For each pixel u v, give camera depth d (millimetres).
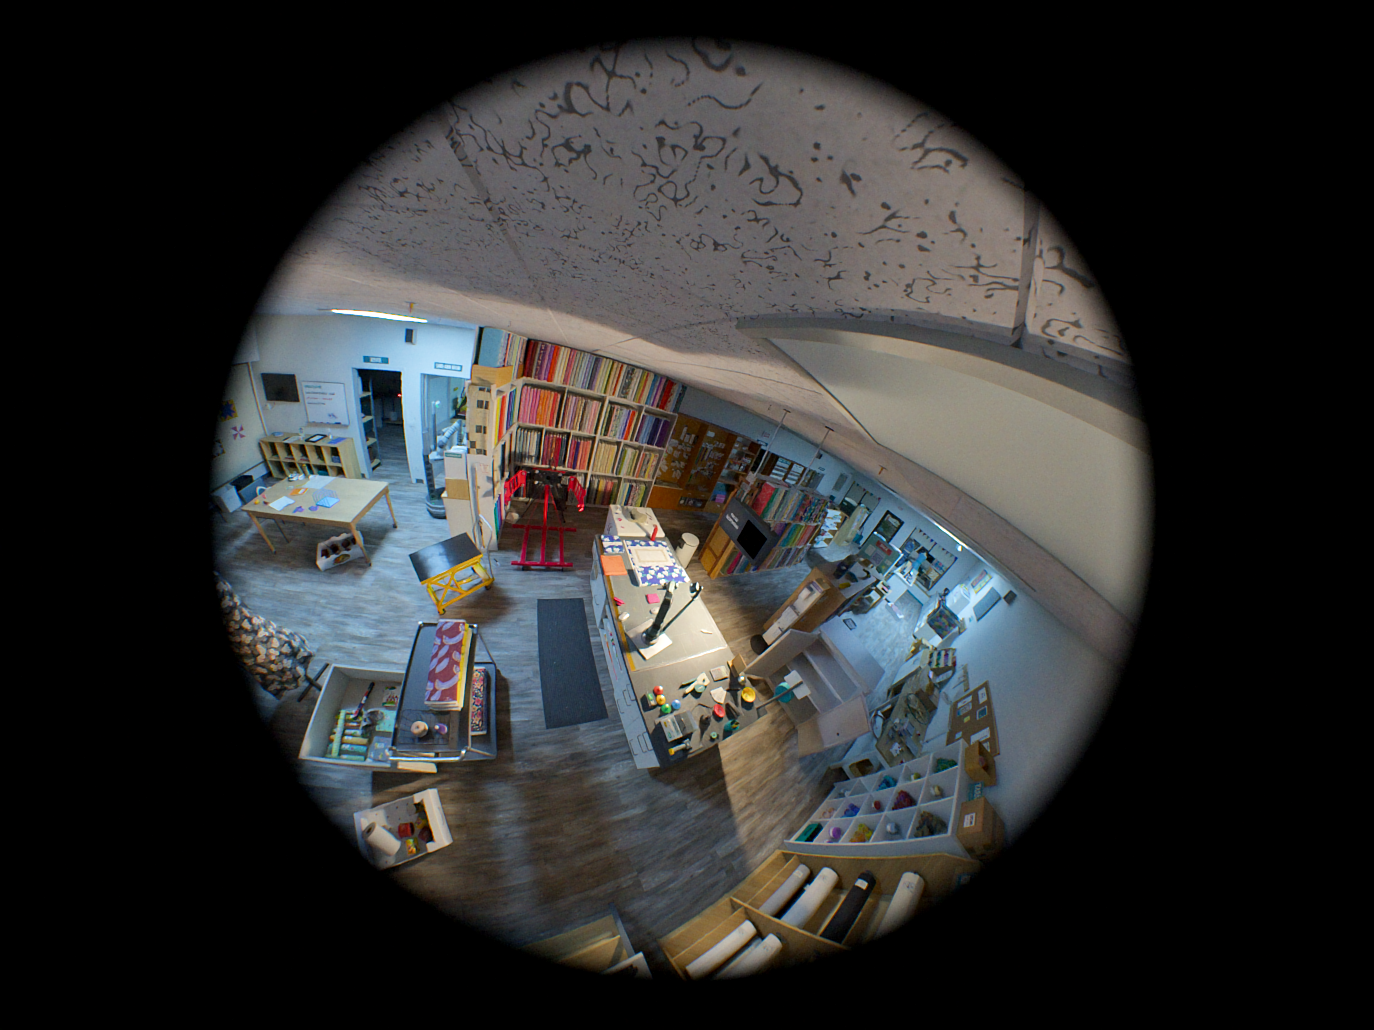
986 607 2427
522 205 87
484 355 1605
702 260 147
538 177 61
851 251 74
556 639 2207
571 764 1252
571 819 877
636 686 1396
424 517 2539
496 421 2193
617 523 2928
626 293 285
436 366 2255
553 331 1102
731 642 3048
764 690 2485
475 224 102
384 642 1164
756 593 4185
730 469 5836
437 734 628
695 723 1209
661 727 1172
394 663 1105
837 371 252
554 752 1282
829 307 140
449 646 974
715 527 4110
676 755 1050
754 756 1714
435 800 533
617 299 325
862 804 969
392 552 1860
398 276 202
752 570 4631
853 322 137
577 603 2720
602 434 3894
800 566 5684
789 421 1871
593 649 2304
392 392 3554
